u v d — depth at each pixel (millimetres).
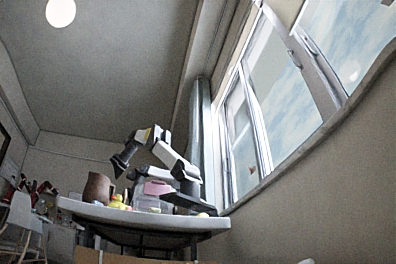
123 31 2385
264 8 1255
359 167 403
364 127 403
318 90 708
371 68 346
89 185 822
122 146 4468
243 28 1492
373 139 363
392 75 298
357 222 352
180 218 714
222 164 1780
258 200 932
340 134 501
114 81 3074
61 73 2858
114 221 688
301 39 876
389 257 255
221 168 1777
